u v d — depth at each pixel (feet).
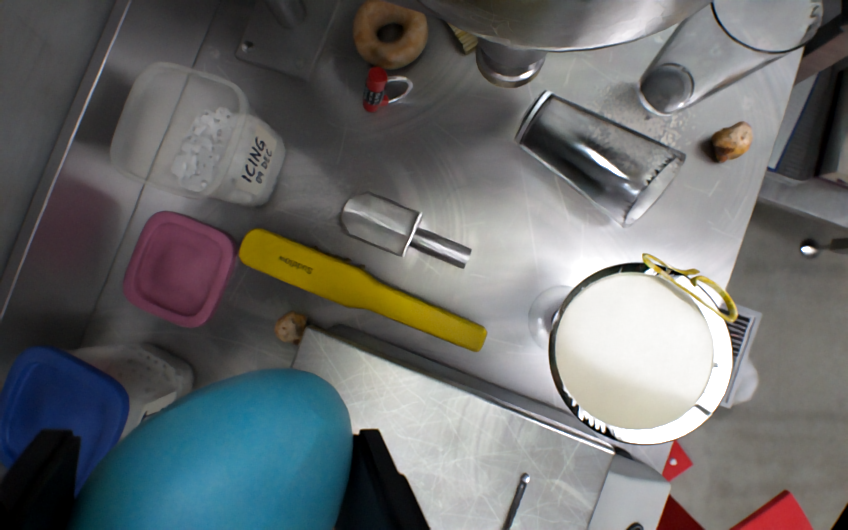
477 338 1.200
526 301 1.383
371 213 1.404
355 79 1.485
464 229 1.416
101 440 1.063
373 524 0.278
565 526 1.022
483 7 0.532
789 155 3.160
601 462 1.026
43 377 1.112
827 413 3.903
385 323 1.414
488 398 1.070
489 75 1.193
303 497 0.268
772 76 1.372
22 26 1.004
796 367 3.958
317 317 1.434
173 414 0.287
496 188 1.418
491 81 1.222
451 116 1.448
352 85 1.484
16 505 0.197
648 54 1.409
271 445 0.267
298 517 0.265
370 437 0.346
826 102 3.171
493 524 1.036
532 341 1.372
